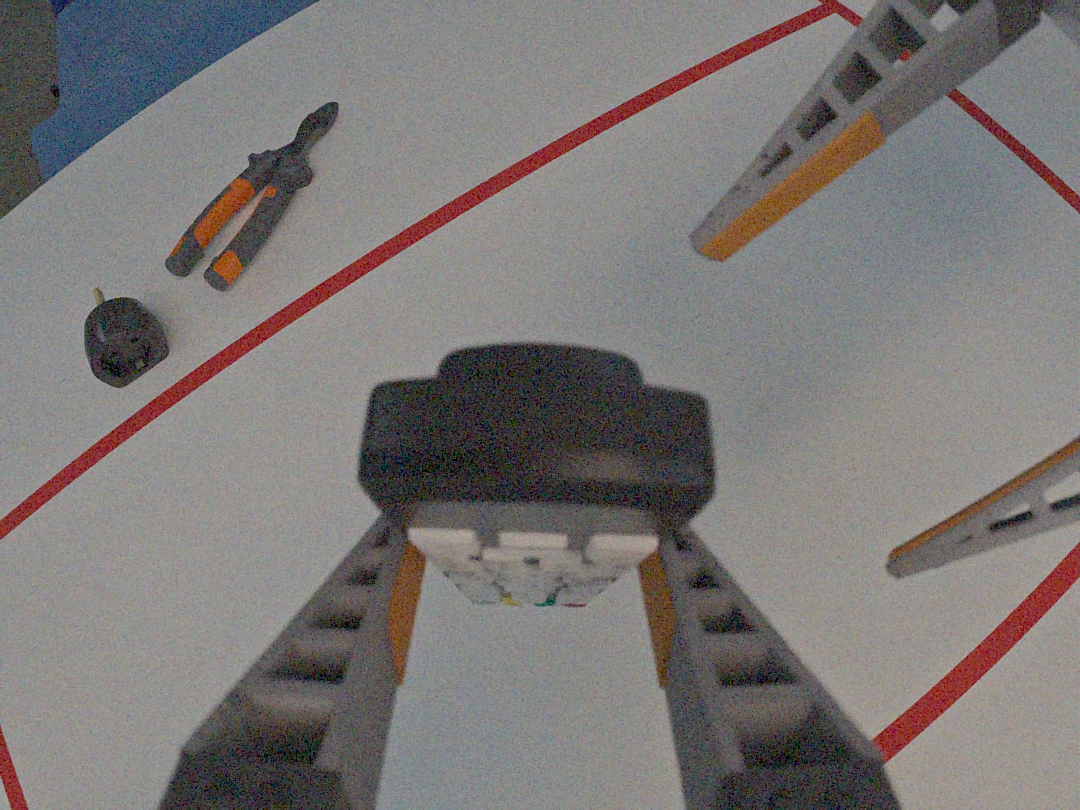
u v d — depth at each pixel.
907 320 0.424
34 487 0.454
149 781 0.367
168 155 0.564
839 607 0.365
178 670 0.392
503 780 0.352
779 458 0.401
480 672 0.375
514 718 0.364
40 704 0.391
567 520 0.105
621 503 0.095
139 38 0.956
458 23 0.578
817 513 0.386
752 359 0.426
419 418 0.097
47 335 0.506
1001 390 0.398
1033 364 0.402
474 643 0.382
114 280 0.516
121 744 0.377
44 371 0.492
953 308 0.423
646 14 0.556
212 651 0.395
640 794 0.342
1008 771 0.317
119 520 0.435
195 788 0.074
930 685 0.342
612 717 0.359
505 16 0.575
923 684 0.343
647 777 0.345
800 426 0.406
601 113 0.515
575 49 0.547
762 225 0.154
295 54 0.593
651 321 0.443
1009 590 0.354
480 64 0.553
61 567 0.427
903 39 0.136
